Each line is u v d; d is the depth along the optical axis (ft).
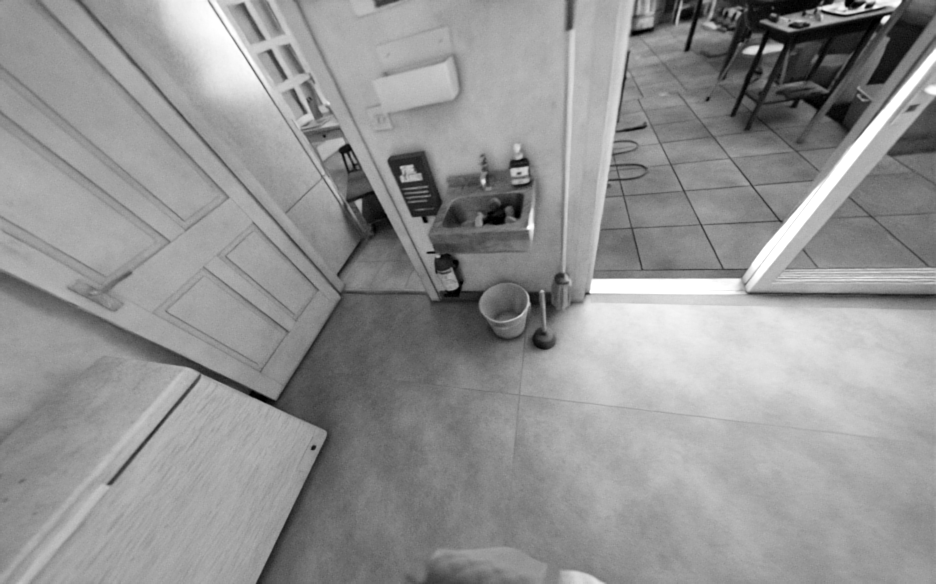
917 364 3.916
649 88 12.305
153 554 2.841
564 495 3.825
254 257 5.389
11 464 2.714
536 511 3.779
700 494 3.537
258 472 3.837
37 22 3.122
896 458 3.369
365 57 3.232
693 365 4.543
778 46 9.091
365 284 7.740
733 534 3.257
